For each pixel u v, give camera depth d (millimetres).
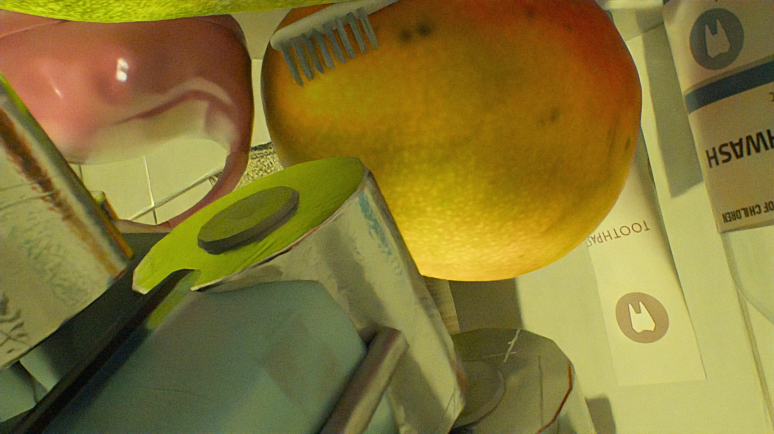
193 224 67
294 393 51
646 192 423
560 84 290
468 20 283
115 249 51
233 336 52
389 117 278
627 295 438
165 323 54
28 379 88
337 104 280
